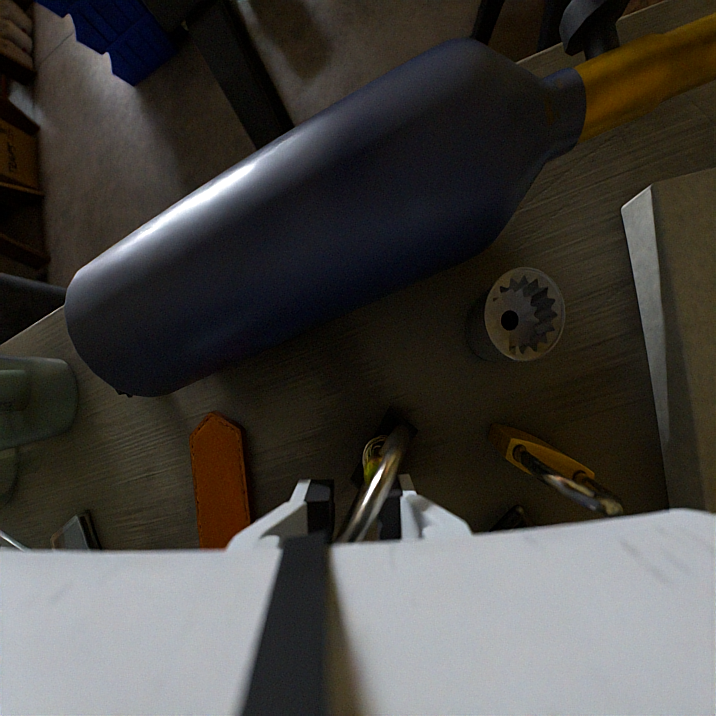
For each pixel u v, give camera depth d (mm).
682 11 125
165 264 99
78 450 206
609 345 132
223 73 360
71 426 208
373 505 73
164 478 187
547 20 441
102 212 1263
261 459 171
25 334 223
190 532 182
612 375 131
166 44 1141
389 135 82
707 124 123
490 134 79
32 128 1374
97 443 202
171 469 186
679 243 108
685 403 110
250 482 171
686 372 108
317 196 88
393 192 86
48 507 214
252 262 96
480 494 144
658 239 112
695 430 106
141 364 116
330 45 1025
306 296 105
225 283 99
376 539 155
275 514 77
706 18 87
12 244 1198
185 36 1167
